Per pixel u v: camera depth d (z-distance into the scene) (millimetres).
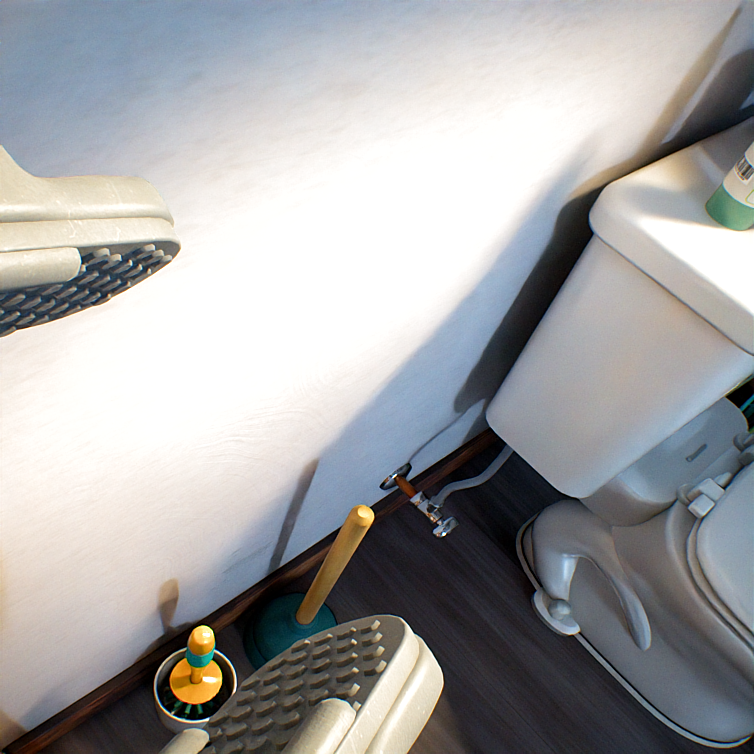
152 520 591
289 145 337
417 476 1191
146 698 993
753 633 775
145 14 237
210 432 529
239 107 298
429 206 475
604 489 936
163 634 917
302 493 823
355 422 742
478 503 1282
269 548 925
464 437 1204
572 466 812
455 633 1135
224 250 367
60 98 241
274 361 506
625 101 548
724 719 1039
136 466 495
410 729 88
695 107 662
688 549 844
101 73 244
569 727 1083
